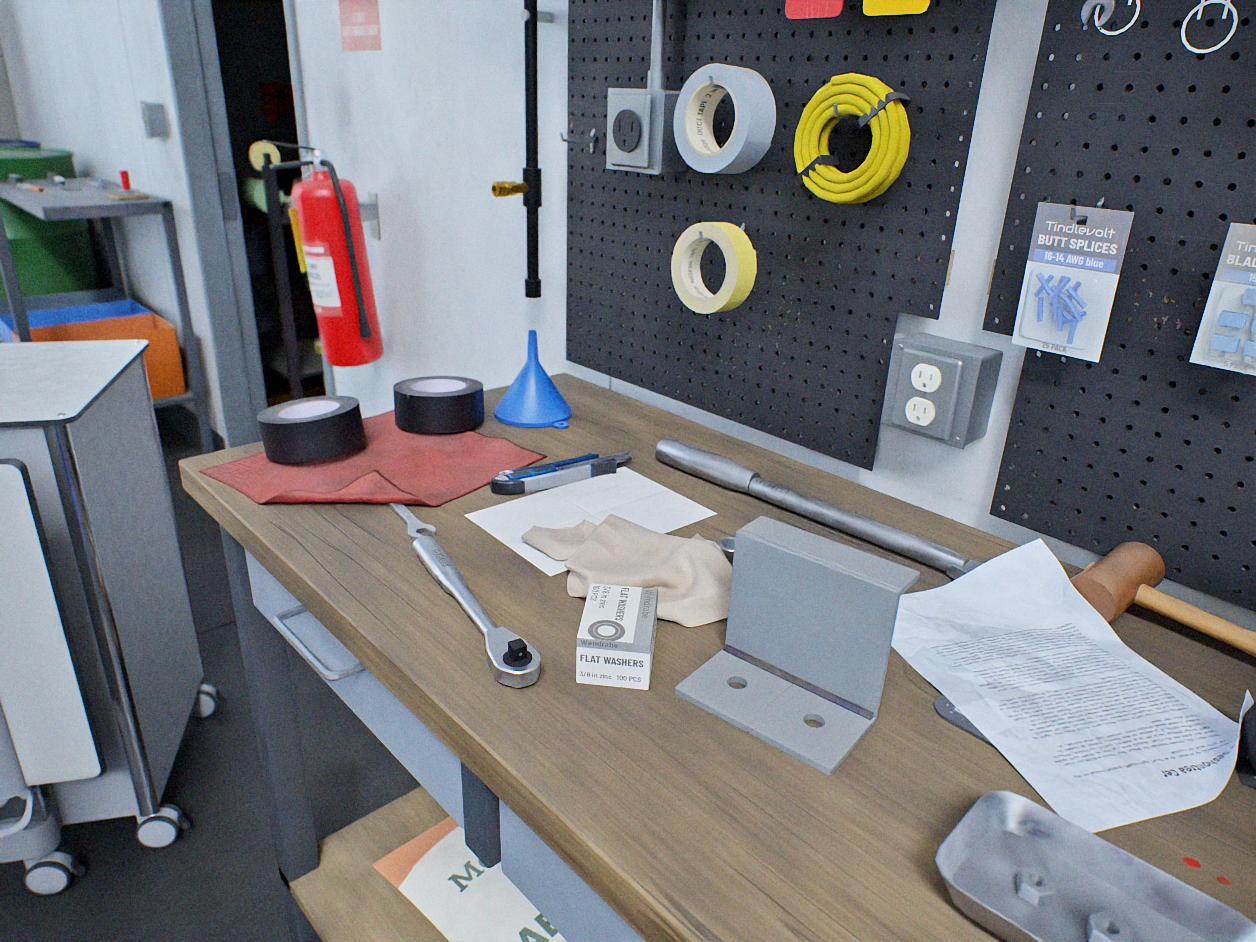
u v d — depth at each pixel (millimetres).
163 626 1715
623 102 1148
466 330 1745
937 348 941
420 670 717
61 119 3743
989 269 934
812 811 588
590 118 1296
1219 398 785
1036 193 857
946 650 765
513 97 1454
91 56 3185
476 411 1211
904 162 915
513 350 1640
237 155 5070
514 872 739
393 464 1103
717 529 968
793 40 1014
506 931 1161
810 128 953
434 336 1845
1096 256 799
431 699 688
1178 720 684
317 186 1762
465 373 1789
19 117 4360
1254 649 746
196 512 2916
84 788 1552
